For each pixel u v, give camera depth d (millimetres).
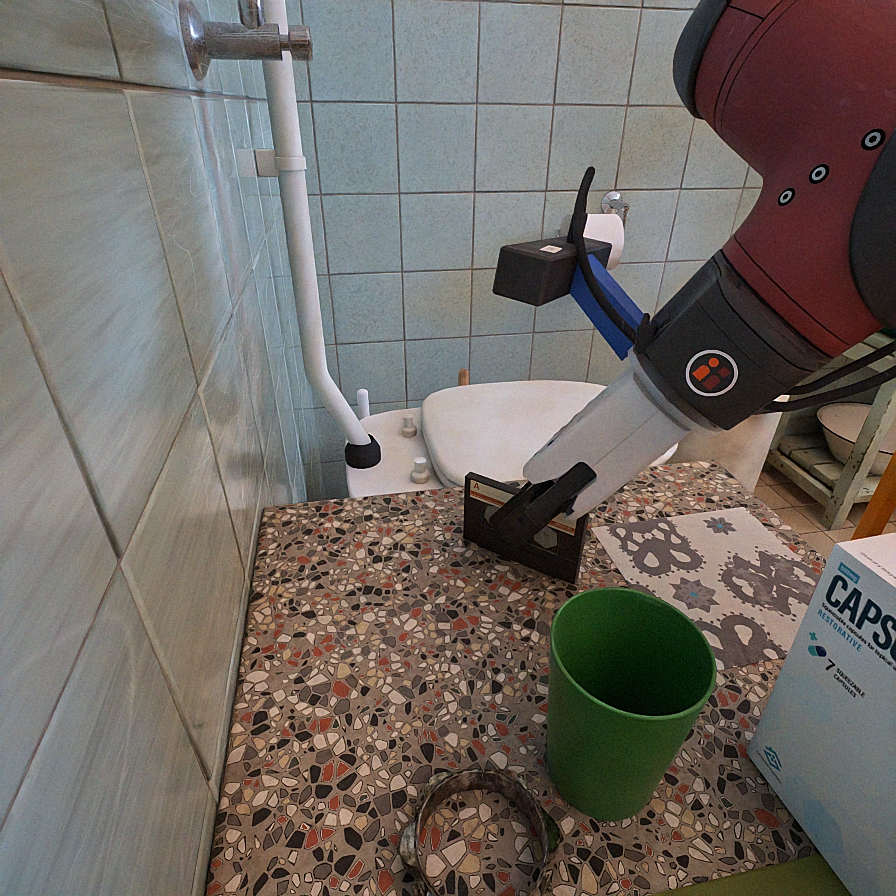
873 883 245
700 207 1239
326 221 1108
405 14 963
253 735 322
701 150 1176
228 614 353
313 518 493
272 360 672
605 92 1084
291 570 437
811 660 263
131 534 217
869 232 234
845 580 240
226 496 379
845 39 242
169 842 226
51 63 188
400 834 279
